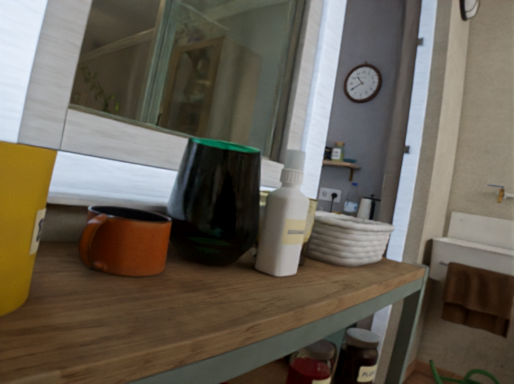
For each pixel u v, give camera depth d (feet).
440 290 6.189
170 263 1.242
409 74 5.515
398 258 5.241
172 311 0.809
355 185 7.380
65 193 1.247
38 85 1.387
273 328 0.894
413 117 5.339
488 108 5.995
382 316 5.273
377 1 7.701
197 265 1.286
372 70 7.565
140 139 1.800
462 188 6.165
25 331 0.565
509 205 5.611
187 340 0.677
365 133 7.592
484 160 5.961
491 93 5.981
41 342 0.544
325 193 8.067
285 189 1.361
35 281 0.800
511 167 5.654
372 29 7.723
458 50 5.734
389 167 5.586
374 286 1.420
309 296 1.128
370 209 6.418
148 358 0.605
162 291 0.934
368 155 7.490
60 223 1.256
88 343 0.579
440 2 5.265
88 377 0.518
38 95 1.393
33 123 1.394
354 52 7.974
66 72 1.468
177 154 1.990
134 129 1.766
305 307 1.012
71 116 1.514
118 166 1.670
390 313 5.267
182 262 1.288
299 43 2.798
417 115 5.299
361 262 1.785
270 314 0.906
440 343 6.041
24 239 0.622
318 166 3.041
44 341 0.549
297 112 2.802
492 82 5.984
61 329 0.604
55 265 0.952
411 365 6.006
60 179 1.465
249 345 0.833
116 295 0.835
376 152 7.378
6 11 1.212
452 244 4.982
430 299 6.283
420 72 5.328
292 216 1.324
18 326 0.576
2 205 0.561
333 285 1.322
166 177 1.891
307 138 2.881
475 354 5.632
